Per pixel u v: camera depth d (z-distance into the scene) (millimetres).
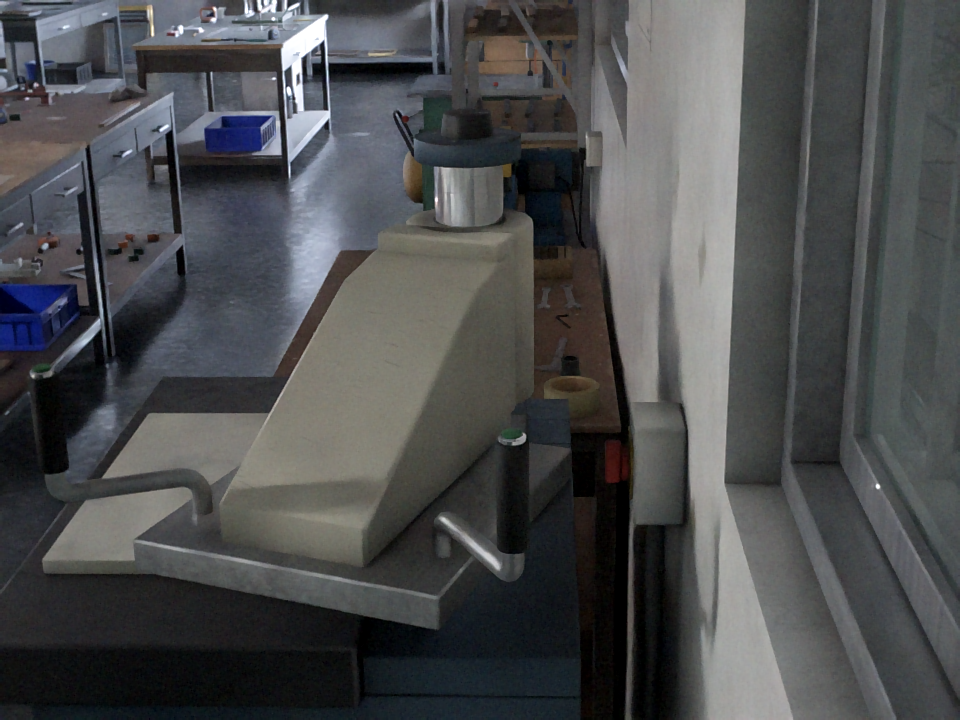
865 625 960
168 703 1606
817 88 1119
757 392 1241
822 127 1128
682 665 1655
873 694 909
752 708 1097
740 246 1199
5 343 4984
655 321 2054
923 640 940
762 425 1251
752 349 1228
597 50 4327
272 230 7477
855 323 1152
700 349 1461
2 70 13934
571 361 2794
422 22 13491
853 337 1159
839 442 1216
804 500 1153
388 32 13536
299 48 9135
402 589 1438
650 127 2147
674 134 1751
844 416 1194
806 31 1139
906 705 868
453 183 1810
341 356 1653
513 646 1628
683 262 1639
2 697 1613
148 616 1647
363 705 1631
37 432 1527
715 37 1330
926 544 977
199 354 5557
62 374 5359
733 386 1240
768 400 1243
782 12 1134
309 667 1583
